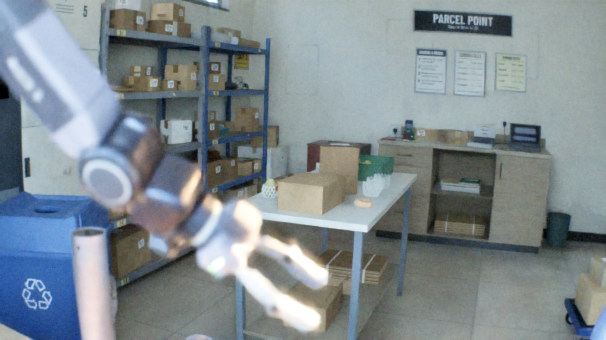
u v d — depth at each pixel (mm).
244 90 4675
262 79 5766
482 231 4660
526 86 4804
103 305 783
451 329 2977
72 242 762
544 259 4262
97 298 774
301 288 2702
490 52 4884
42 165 2503
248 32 5626
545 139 4776
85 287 766
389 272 3332
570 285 3616
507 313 3176
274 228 5117
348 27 5351
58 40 350
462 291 3581
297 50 5580
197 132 4220
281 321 2575
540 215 4309
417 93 5204
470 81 4991
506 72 4849
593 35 4473
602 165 4622
